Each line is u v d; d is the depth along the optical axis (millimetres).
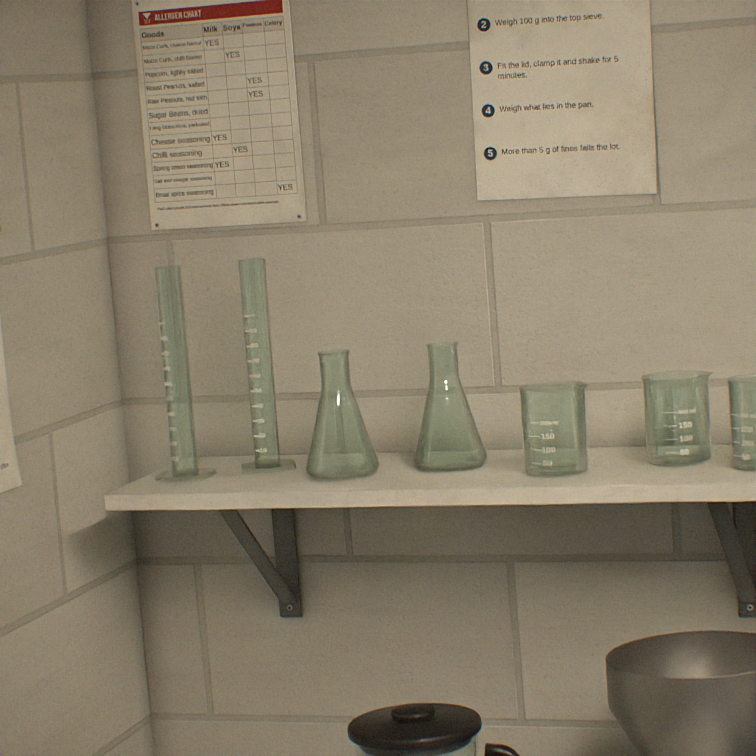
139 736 2776
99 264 2715
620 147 2524
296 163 2647
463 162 2586
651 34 2497
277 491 2453
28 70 2557
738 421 2349
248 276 2690
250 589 2746
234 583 2752
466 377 2621
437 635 2677
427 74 2585
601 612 2608
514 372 2601
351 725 2462
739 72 2472
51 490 2575
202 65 2668
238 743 2780
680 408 2545
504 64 2553
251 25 2641
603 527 2593
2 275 2481
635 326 2549
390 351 2646
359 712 2723
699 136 2496
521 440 2610
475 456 2496
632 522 2582
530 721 2655
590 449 2569
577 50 2524
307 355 2680
